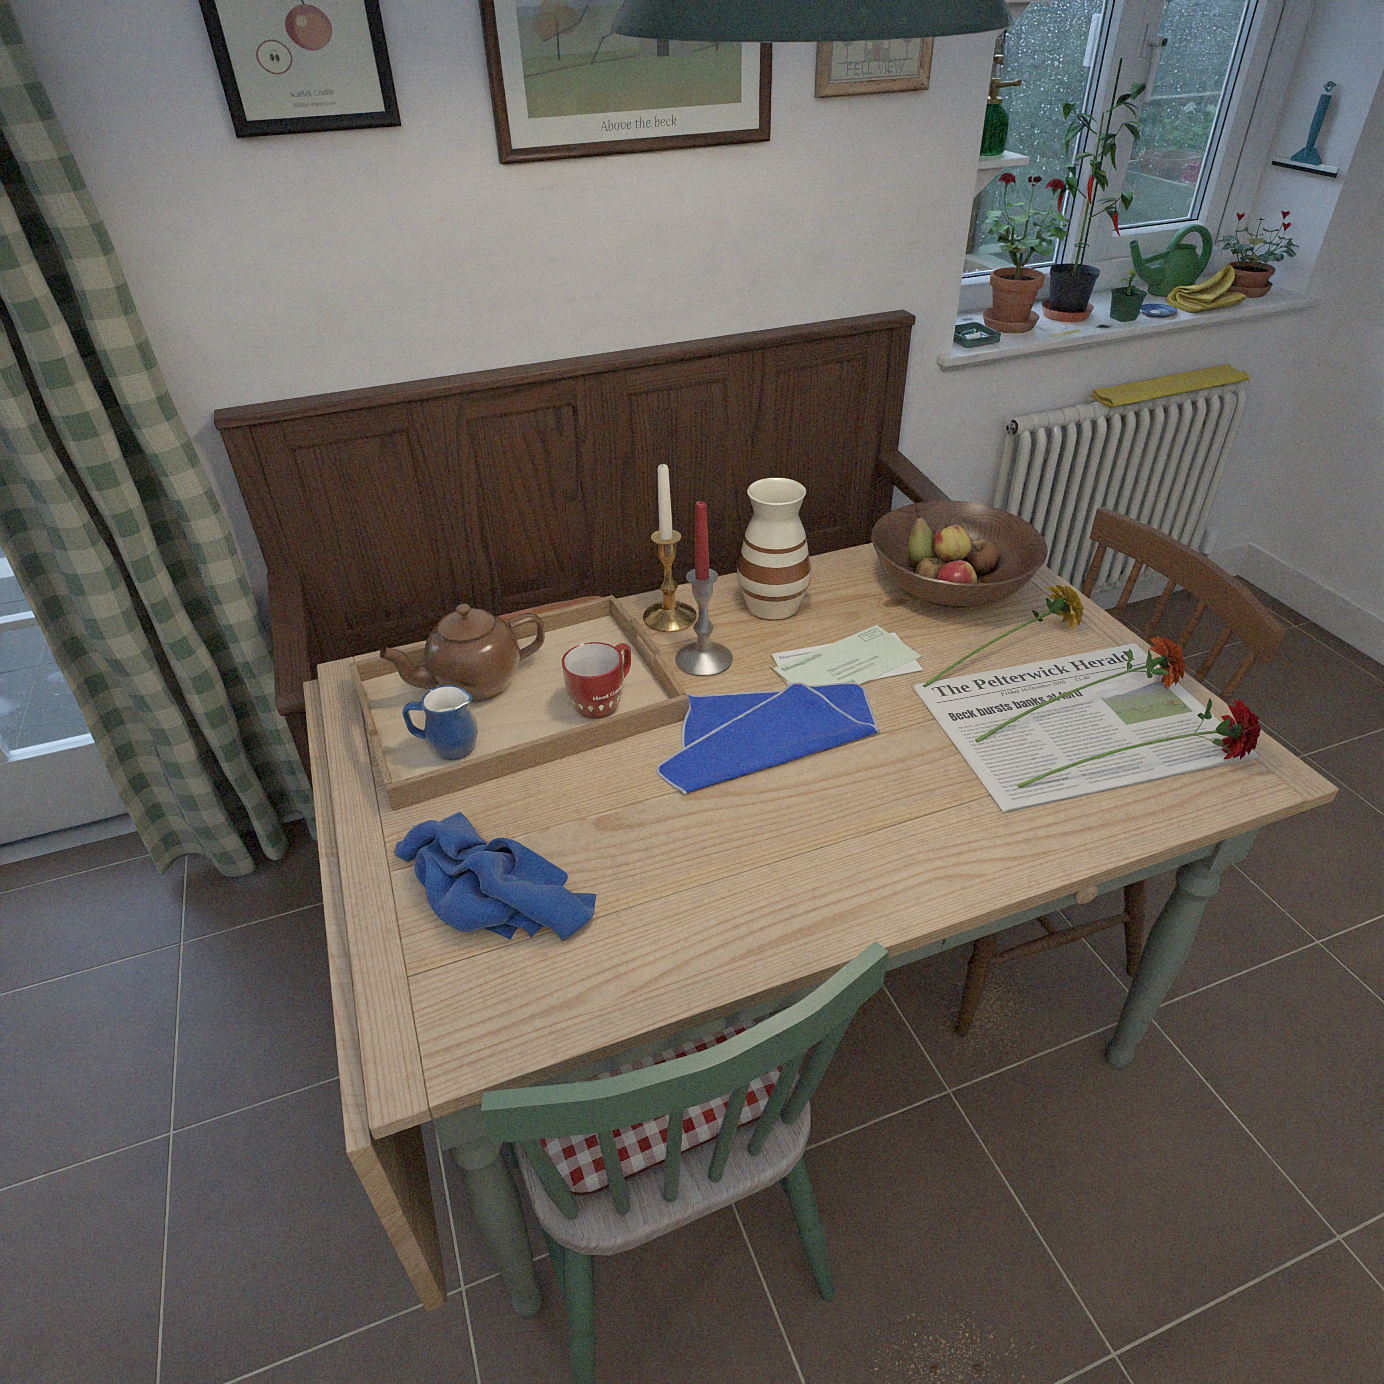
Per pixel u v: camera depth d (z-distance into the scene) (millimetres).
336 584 2017
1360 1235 1564
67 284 1578
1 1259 1575
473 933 1152
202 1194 1651
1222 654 2820
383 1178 1023
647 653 1561
